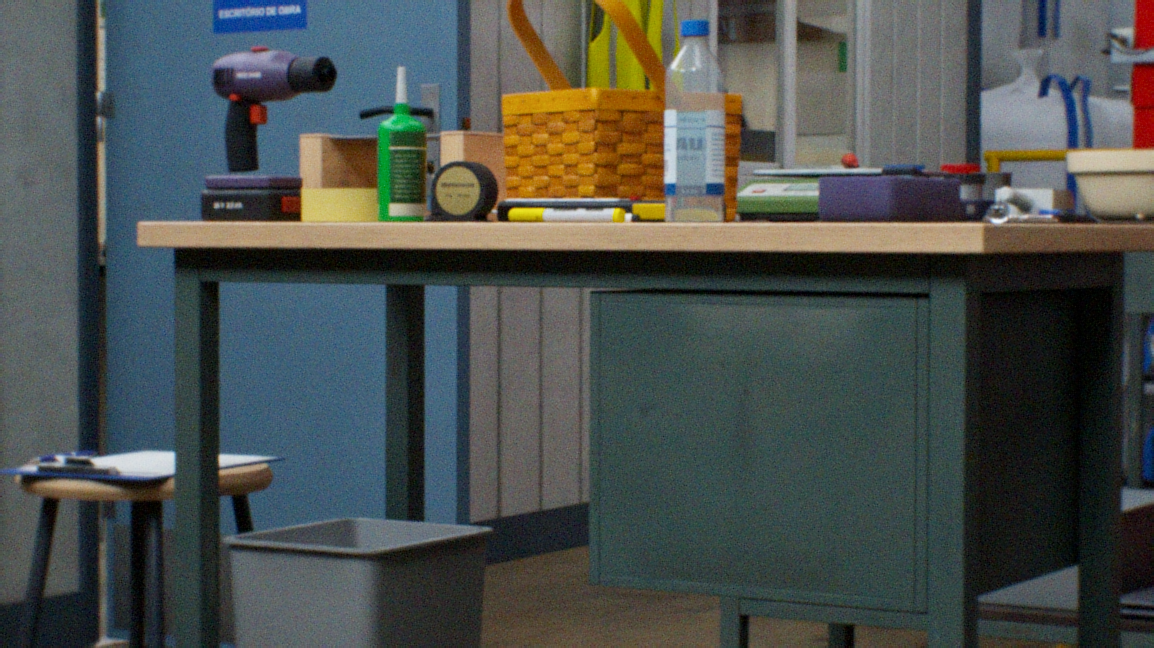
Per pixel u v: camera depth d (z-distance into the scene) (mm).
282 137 4848
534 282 2833
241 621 3091
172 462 3403
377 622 3006
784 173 4591
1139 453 5870
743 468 2715
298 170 4826
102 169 8622
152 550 3249
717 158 2737
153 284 5057
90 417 5123
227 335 4944
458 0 4598
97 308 5134
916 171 2722
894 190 2618
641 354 2774
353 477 4768
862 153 8267
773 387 2694
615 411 2793
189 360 3084
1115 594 2978
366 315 4738
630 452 2785
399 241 2886
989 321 2742
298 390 4841
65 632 5074
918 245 2565
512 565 6388
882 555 2636
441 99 4621
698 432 2742
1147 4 4905
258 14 4874
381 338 4719
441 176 2901
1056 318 2915
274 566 3060
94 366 5130
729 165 3063
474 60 6320
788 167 7816
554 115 3021
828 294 2683
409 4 4658
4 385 4935
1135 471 5876
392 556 3022
